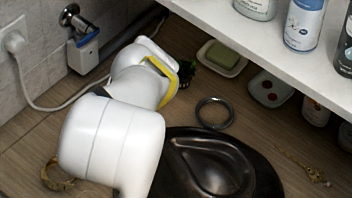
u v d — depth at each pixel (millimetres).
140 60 1125
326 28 1272
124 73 1027
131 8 1844
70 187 1517
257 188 1567
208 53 1786
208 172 1439
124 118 816
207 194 1406
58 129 1632
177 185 1447
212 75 1778
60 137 809
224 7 1286
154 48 1317
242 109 1715
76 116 809
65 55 1703
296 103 1741
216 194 1429
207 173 1438
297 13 1170
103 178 813
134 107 839
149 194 1509
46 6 1554
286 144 1658
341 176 1612
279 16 1282
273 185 1572
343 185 1597
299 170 1613
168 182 1465
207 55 1786
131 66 1066
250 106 1723
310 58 1221
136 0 1845
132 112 827
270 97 1737
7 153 1579
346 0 1325
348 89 1182
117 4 1781
